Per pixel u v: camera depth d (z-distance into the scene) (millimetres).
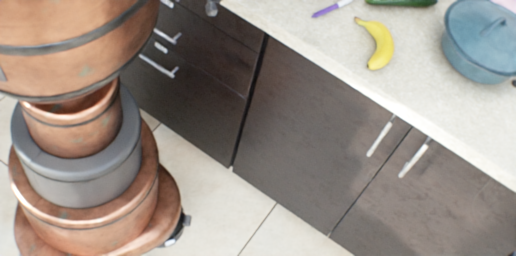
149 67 1727
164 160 1992
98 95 1103
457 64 1188
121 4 781
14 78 805
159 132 2049
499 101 1199
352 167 1472
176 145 2033
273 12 1220
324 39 1203
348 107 1313
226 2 1241
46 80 817
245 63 1427
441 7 1329
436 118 1141
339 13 1254
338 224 1726
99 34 783
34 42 736
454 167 1241
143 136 1463
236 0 1221
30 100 868
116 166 1236
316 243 1922
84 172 1193
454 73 1218
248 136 1671
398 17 1282
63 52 773
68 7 710
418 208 1428
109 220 1337
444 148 1218
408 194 1411
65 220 1308
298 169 1637
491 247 1361
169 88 1746
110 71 894
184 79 1656
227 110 1637
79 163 1200
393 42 1191
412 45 1241
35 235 1508
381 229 1602
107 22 782
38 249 1489
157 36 1577
